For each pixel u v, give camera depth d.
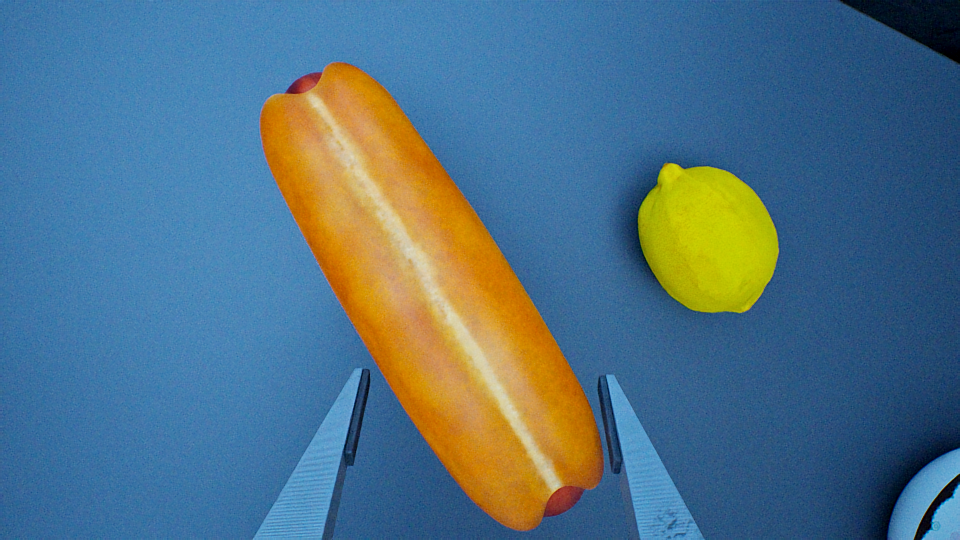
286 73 0.307
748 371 0.342
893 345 0.348
